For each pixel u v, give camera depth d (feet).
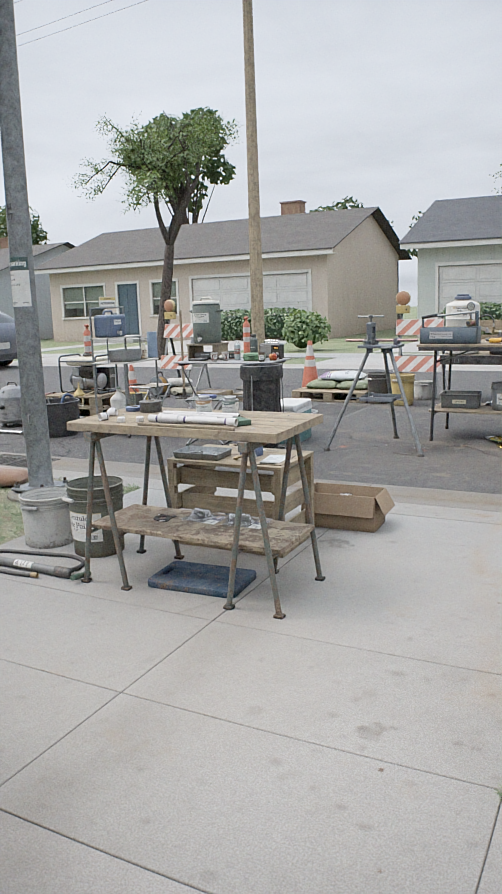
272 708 7.413
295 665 8.288
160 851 5.461
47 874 5.247
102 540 12.068
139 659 8.557
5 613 9.981
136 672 8.250
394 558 11.597
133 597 10.411
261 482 11.865
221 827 5.705
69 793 6.169
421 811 5.792
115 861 5.367
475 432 22.278
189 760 6.593
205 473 12.338
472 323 20.117
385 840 5.488
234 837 5.589
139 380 41.708
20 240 15.331
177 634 9.185
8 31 14.543
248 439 9.166
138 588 10.741
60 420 23.864
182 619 9.624
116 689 7.889
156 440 11.684
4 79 14.686
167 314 36.228
